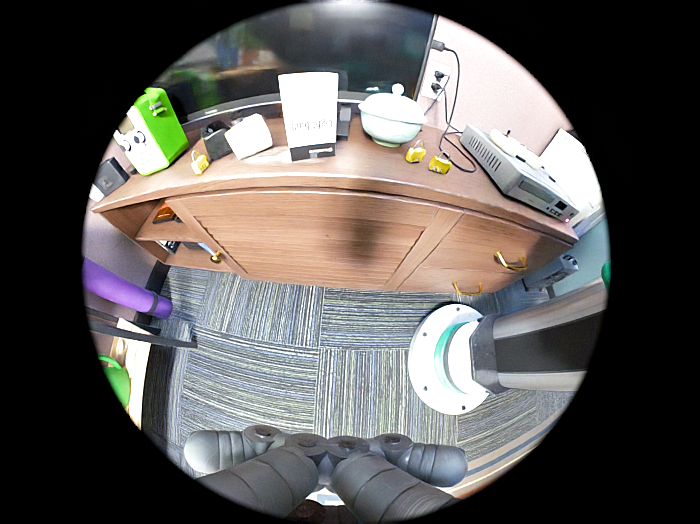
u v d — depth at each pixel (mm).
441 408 453
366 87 232
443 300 717
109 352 280
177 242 586
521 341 358
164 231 401
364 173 215
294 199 240
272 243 365
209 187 216
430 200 240
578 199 257
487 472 291
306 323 640
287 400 490
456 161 279
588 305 168
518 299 732
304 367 558
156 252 501
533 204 232
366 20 118
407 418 473
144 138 156
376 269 446
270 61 177
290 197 237
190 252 589
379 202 239
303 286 714
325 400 503
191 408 401
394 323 659
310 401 497
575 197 268
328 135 201
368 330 642
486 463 319
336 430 447
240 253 409
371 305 692
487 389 393
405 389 531
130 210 345
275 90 231
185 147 260
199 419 386
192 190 216
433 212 246
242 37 122
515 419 409
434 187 215
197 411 402
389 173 221
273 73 199
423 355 556
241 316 627
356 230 306
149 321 531
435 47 147
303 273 505
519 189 214
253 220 295
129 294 361
